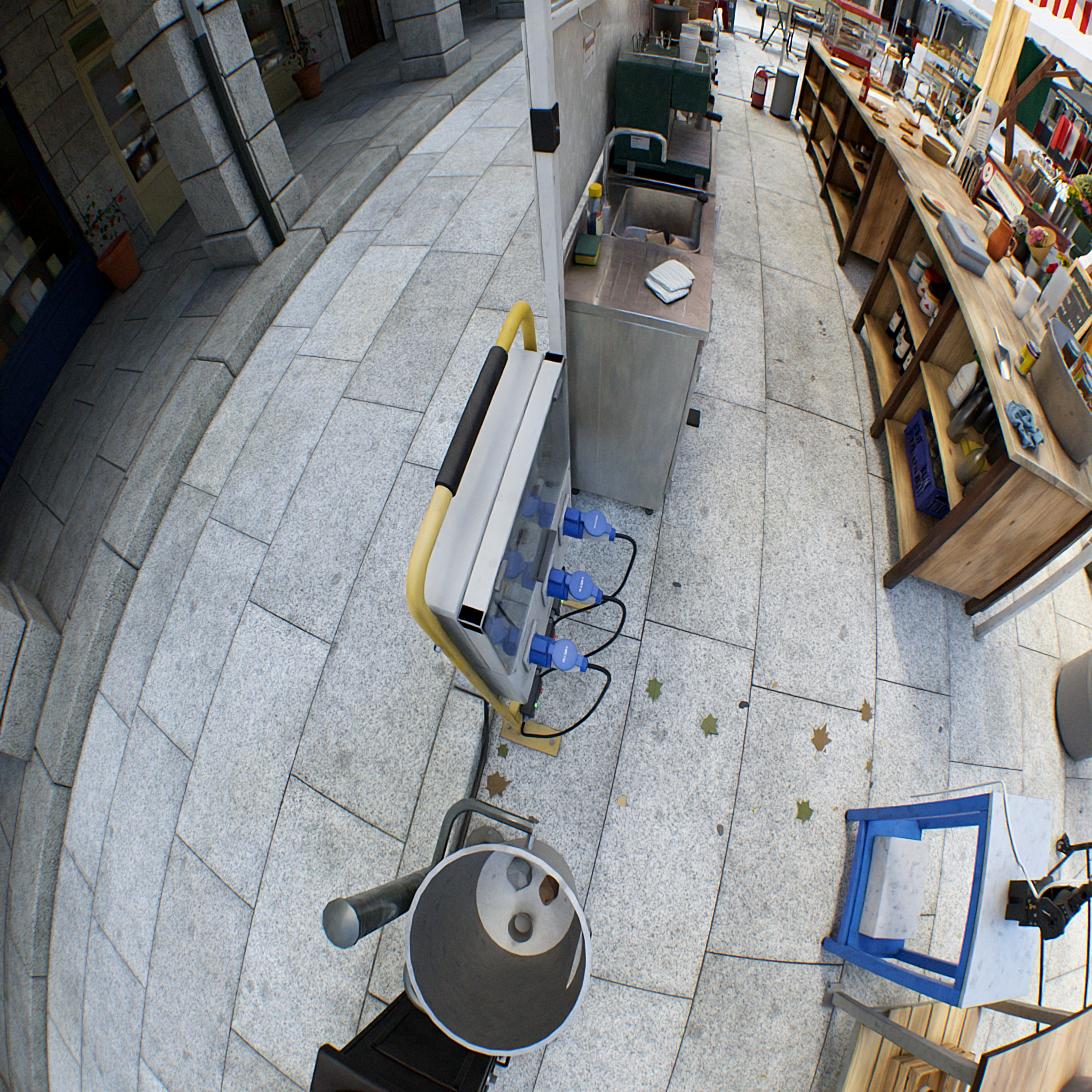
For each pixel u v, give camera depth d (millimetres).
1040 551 1073
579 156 1095
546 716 1558
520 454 700
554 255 953
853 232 2315
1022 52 1572
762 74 3489
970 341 1317
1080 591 1467
